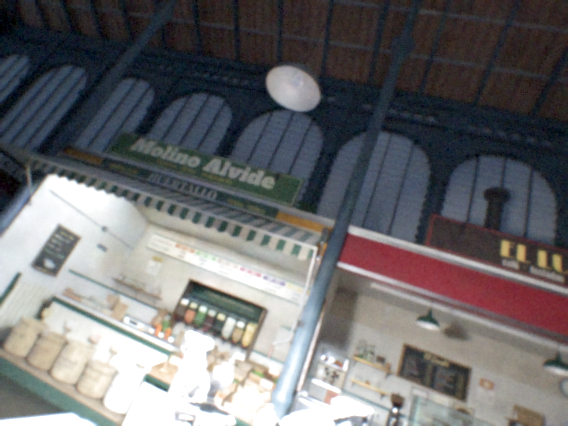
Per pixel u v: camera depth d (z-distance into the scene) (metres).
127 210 6.491
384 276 3.526
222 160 4.548
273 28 8.433
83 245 5.711
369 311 5.873
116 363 3.959
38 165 4.200
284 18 8.169
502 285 3.340
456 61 7.272
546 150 6.931
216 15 8.761
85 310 4.276
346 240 3.752
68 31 10.973
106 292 6.583
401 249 3.630
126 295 6.549
